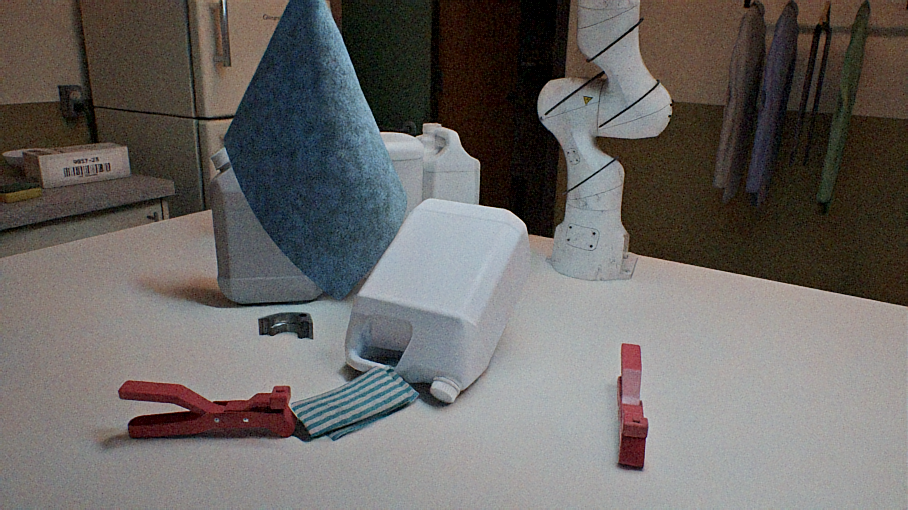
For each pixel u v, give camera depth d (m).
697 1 2.712
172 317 1.041
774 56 2.150
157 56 1.897
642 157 3.006
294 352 0.937
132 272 1.236
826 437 0.764
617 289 1.226
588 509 0.633
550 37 5.091
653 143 2.963
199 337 0.974
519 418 0.787
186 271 1.250
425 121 2.386
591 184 1.227
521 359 0.938
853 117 2.520
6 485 0.637
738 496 0.657
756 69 2.499
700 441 0.750
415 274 0.870
